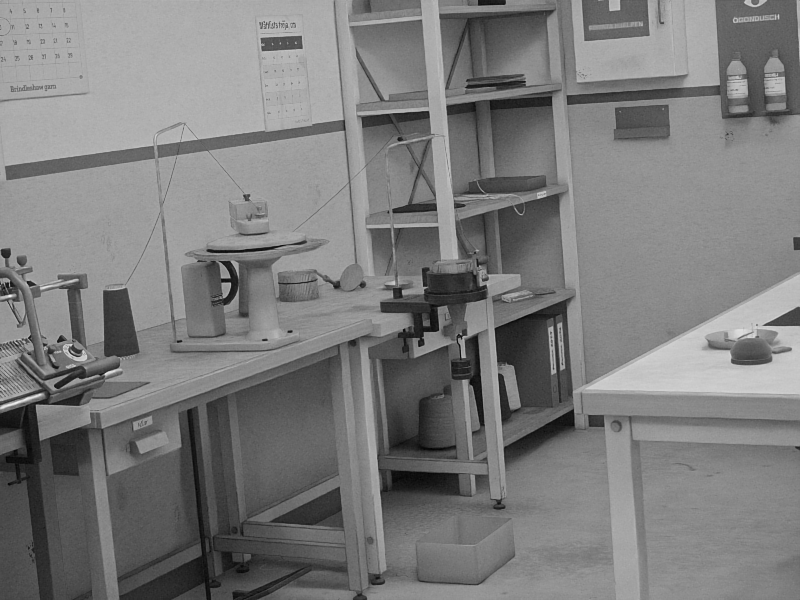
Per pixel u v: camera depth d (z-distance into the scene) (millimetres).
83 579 4274
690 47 5840
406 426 5746
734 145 5820
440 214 5277
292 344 4039
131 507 4444
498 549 4599
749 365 2599
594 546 4744
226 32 4833
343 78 5366
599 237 6115
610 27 5815
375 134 5572
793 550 4556
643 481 5401
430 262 5902
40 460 3205
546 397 6057
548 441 6060
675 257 5988
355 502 4381
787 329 2885
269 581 4667
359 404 4486
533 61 6129
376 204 5575
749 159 5802
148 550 4506
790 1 5643
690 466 5541
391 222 4571
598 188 6086
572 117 6091
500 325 5578
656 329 6065
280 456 5067
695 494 5196
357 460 4391
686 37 5838
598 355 6191
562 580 4464
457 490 5481
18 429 3185
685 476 5420
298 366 4159
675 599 4238
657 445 5866
